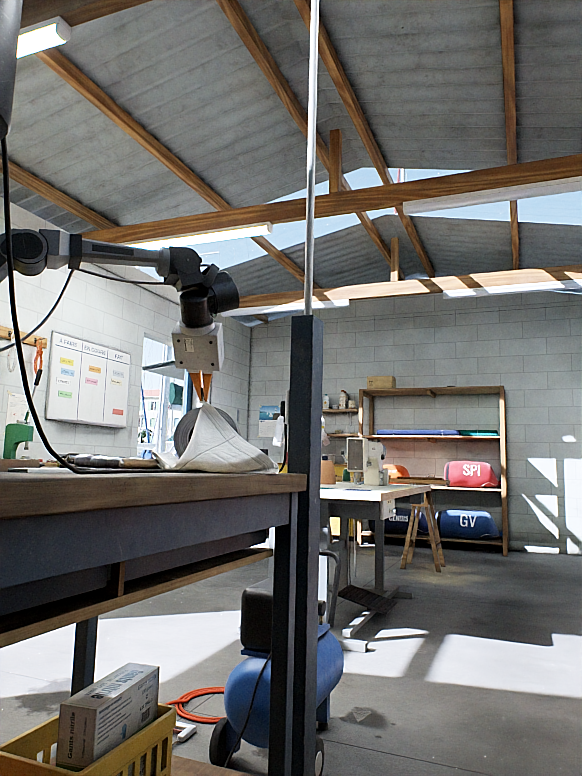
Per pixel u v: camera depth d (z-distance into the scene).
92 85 3.375
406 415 7.052
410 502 3.880
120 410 5.332
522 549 6.379
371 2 2.945
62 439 4.676
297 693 1.311
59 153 4.018
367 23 3.105
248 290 6.936
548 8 2.748
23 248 0.956
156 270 1.087
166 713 1.175
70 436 4.760
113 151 4.072
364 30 3.143
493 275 5.484
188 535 0.893
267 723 1.559
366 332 7.382
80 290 4.911
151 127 3.896
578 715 2.101
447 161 4.408
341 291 6.041
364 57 3.406
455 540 6.136
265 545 6.271
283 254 6.064
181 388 15.722
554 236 5.282
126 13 2.991
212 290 1.099
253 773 1.650
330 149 4.025
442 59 3.255
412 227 5.677
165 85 3.555
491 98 3.505
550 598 4.024
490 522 6.147
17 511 0.576
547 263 5.999
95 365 5.037
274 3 3.113
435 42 3.127
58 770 0.950
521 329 6.686
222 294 1.100
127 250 1.045
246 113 3.899
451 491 6.740
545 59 3.065
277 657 1.247
